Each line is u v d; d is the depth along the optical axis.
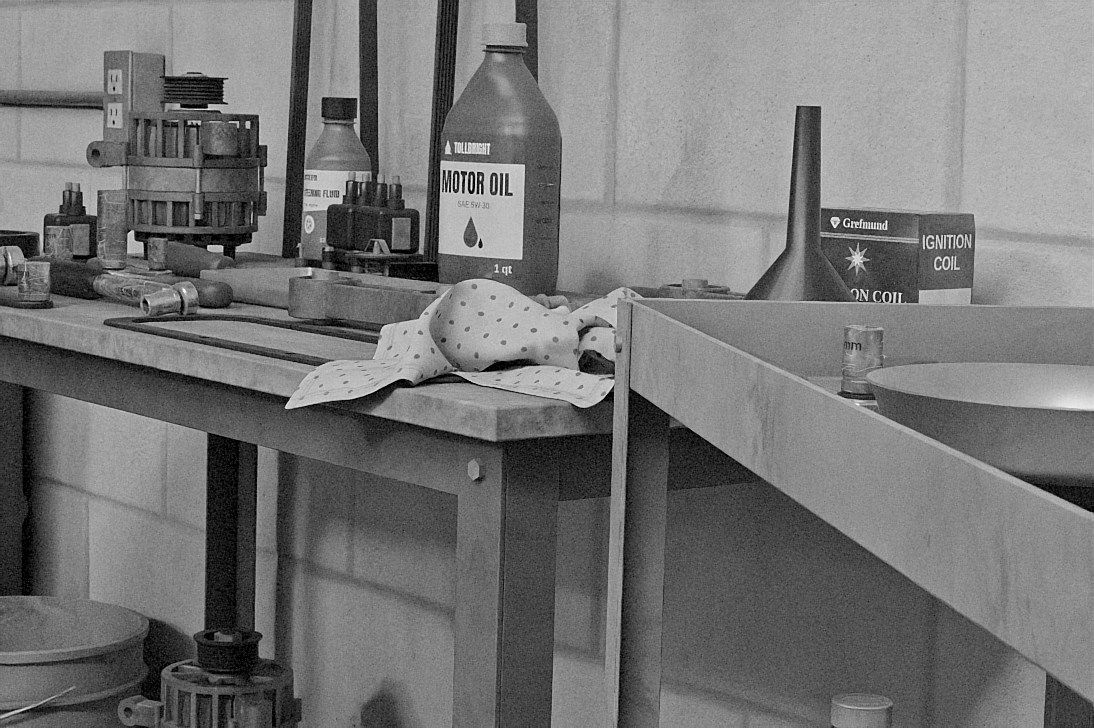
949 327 1.219
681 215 1.964
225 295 1.753
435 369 1.296
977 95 1.692
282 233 2.478
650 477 1.208
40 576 2.992
